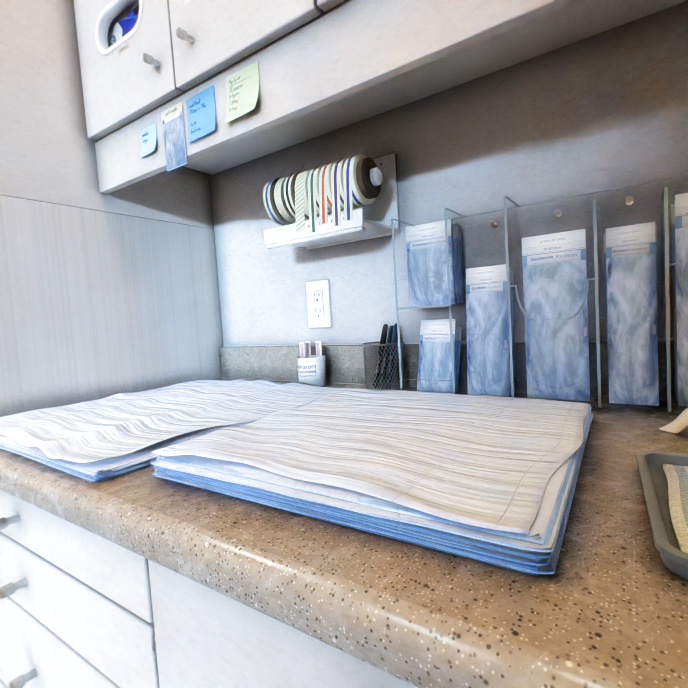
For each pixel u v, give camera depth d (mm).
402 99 851
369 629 237
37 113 871
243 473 396
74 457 500
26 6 859
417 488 331
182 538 337
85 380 936
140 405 818
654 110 653
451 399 640
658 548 252
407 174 886
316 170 840
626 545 280
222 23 680
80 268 932
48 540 526
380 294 946
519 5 461
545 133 738
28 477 503
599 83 689
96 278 959
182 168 1147
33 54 867
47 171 883
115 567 437
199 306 1184
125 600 431
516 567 260
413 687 248
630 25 661
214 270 1228
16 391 832
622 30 667
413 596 243
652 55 649
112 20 892
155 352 1073
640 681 181
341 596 253
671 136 645
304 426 527
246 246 1165
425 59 530
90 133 928
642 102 661
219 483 408
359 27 569
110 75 867
